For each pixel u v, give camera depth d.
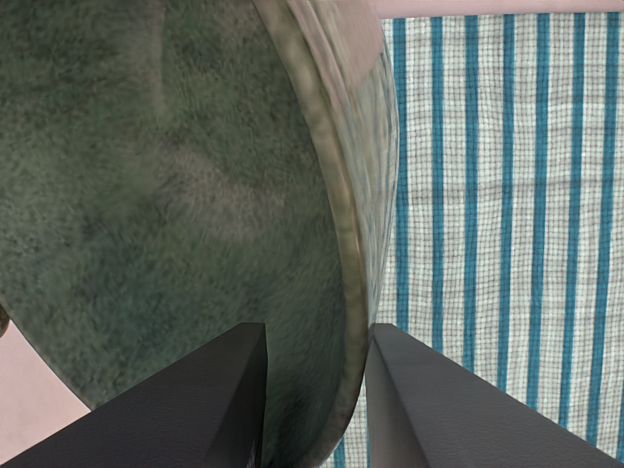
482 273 0.165
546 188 0.160
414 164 0.161
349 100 0.064
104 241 0.147
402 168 0.161
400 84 0.157
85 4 0.131
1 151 0.130
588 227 0.161
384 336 0.099
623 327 0.166
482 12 0.154
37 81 0.132
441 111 0.158
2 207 0.132
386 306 0.168
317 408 0.094
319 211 0.135
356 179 0.062
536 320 0.167
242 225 0.151
